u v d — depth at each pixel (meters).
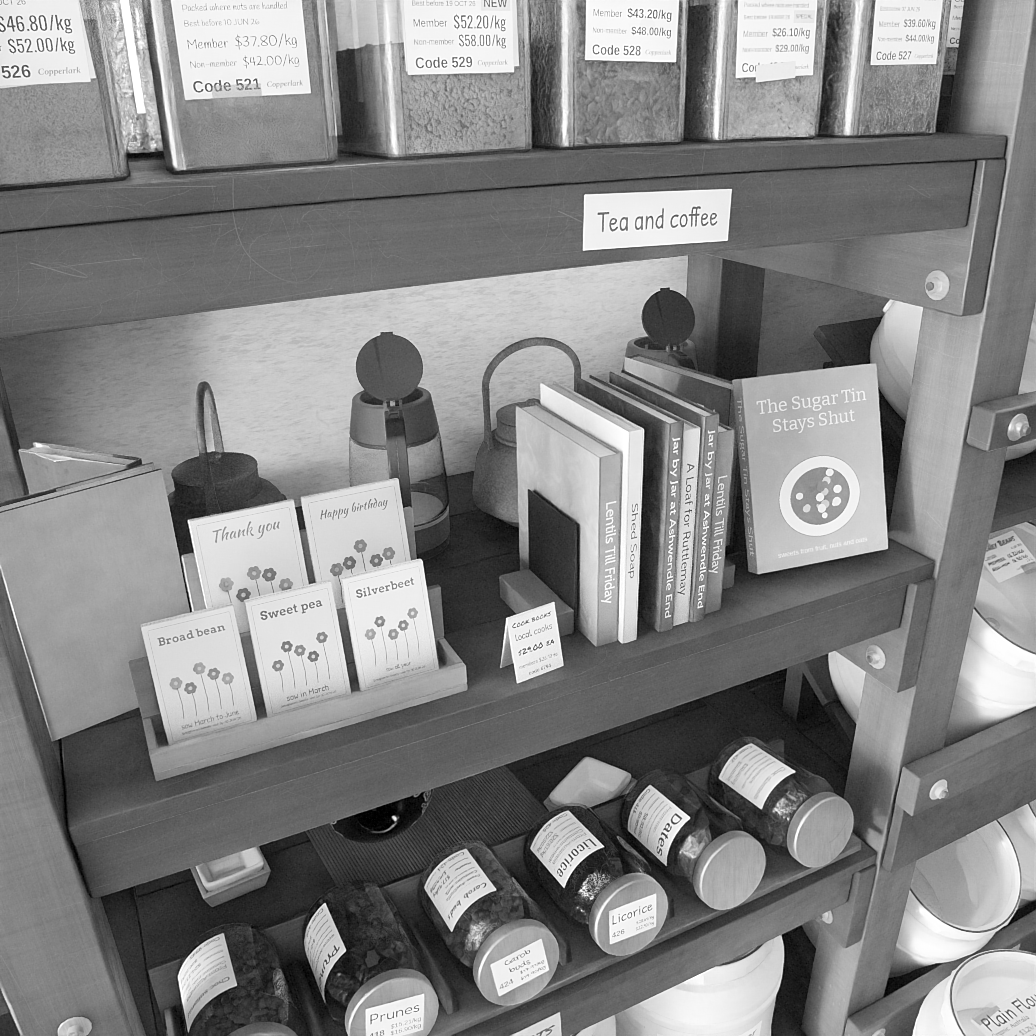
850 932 1.401
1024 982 1.469
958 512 1.121
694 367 1.269
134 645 0.888
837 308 1.691
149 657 0.821
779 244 0.868
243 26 0.641
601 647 0.992
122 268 0.629
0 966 0.773
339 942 1.053
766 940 1.319
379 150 0.744
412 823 1.395
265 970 1.078
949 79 0.986
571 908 1.205
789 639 1.086
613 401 1.003
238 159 0.677
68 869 0.768
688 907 1.217
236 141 0.668
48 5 0.575
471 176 0.706
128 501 0.841
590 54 0.754
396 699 0.893
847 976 1.478
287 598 0.866
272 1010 1.060
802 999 1.724
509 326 1.414
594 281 1.449
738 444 1.089
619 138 0.798
